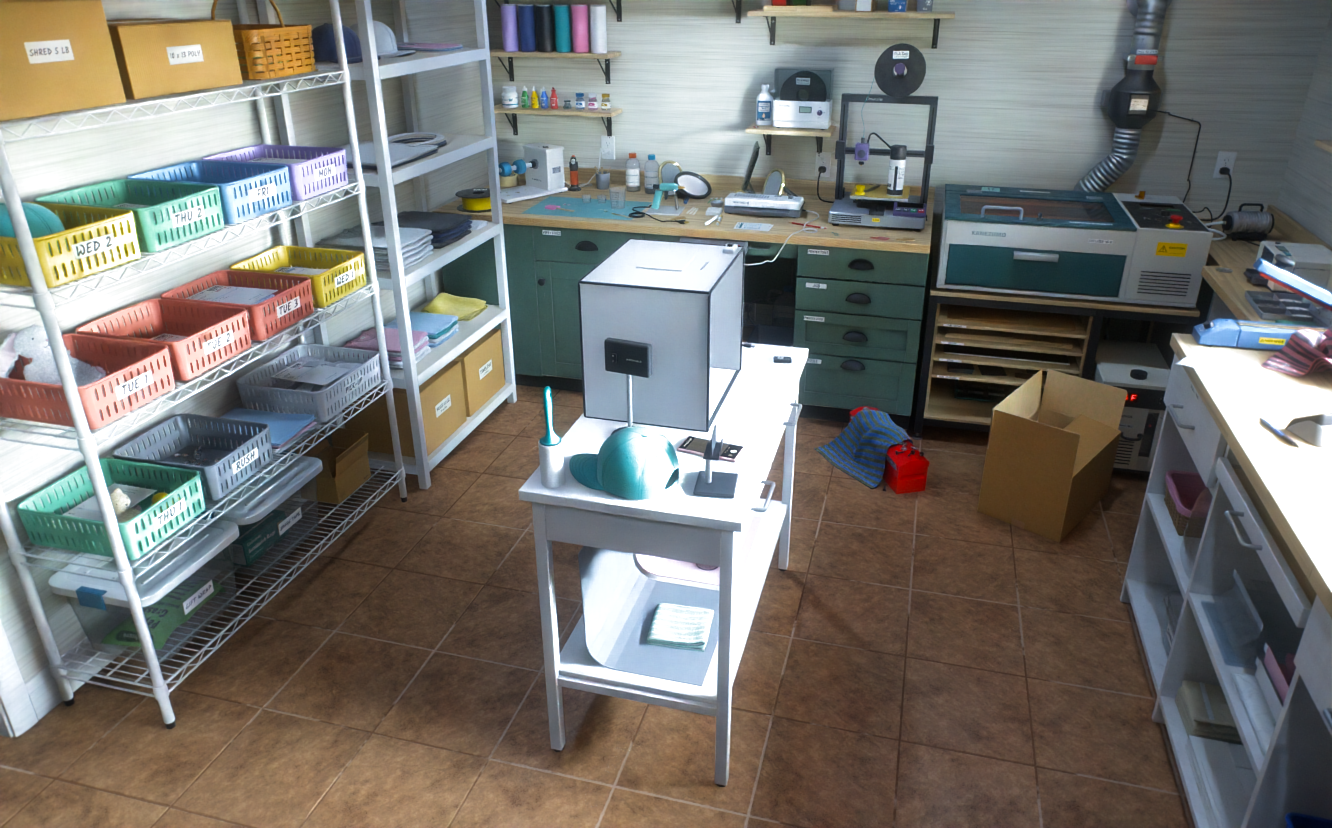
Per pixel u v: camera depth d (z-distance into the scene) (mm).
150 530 2300
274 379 3172
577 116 4550
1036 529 3263
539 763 2327
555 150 4323
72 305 2443
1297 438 1985
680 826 2153
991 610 2880
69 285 1999
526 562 3123
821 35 4106
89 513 2378
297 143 3237
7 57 1852
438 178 4195
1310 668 1565
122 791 2251
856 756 2345
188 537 2417
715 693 2188
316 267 3135
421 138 3651
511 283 4170
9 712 2386
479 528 3314
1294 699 1666
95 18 2039
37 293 1937
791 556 3152
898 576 3045
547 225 3971
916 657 2684
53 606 2486
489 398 4069
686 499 1994
